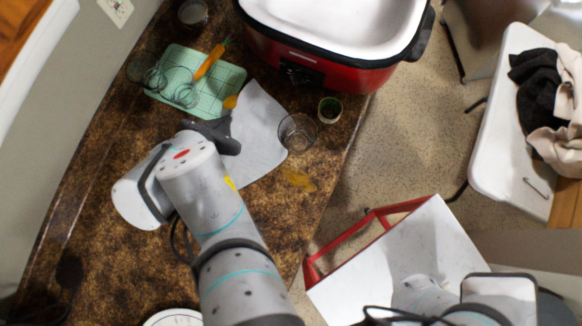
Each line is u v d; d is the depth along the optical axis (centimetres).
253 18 67.1
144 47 80.0
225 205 46.5
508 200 96.0
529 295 38.8
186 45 89.2
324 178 80.7
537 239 76.4
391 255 80.9
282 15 74.5
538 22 113.5
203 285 35.1
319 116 81.9
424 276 78.8
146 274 76.5
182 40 89.6
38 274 70.4
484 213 167.3
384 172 173.1
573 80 79.7
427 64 185.9
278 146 82.5
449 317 30.9
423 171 172.8
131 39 76.7
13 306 65.2
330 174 80.8
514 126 101.0
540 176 97.3
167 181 43.0
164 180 43.1
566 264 62.1
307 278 96.8
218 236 41.2
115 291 75.6
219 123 70.8
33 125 57.5
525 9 113.8
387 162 174.1
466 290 44.5
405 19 66.2
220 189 45.8
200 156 43.4
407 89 182.6
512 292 38.3
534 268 72.8
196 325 72.8
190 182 43.0
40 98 56.8
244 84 86.3
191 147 47.6
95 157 79.0
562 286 77.7
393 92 182.4
